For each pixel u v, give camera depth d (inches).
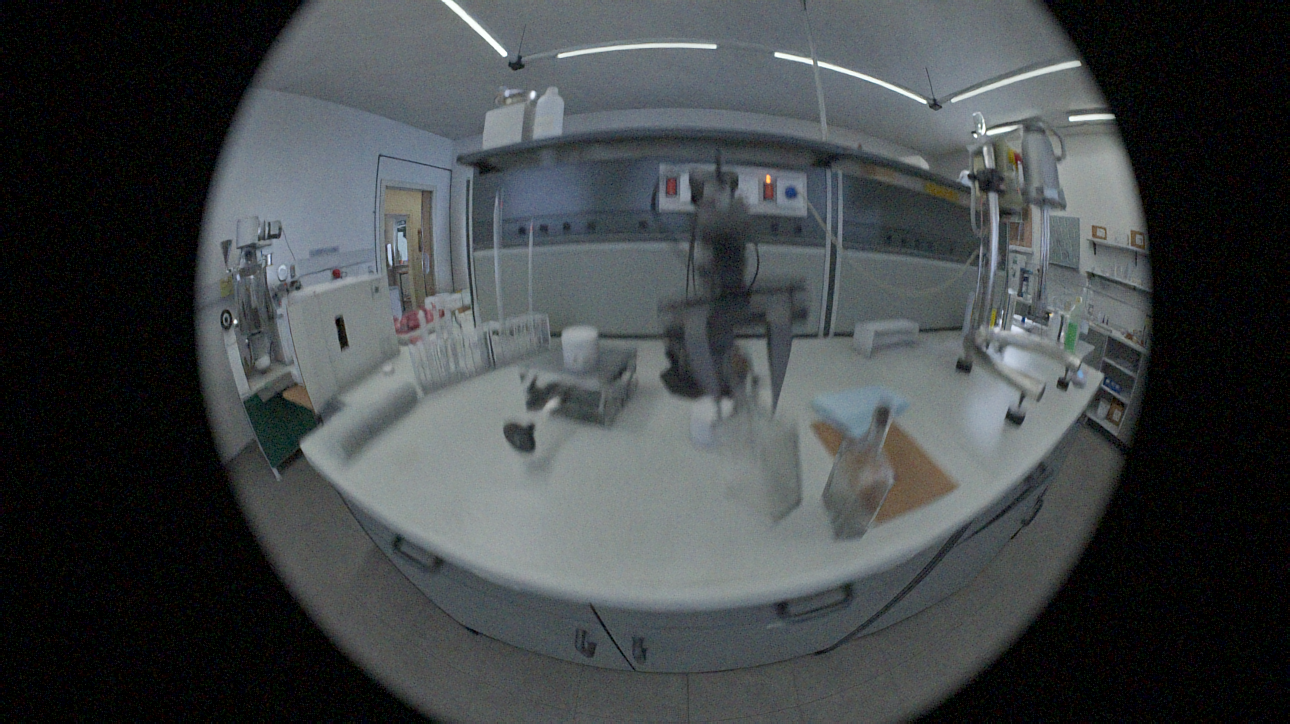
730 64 91.09
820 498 11.72
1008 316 25.60
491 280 34.65
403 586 17.61
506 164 34.14
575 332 20.28
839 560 7.89
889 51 57.26
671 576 8.32
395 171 95.98
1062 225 46.56
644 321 35.75
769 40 71.22
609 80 104.31
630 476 14.15
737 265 11.16
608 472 14.35
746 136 27.37
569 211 32.80
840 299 35.11
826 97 105.91
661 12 60.26
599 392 22.85
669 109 138.33
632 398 22.43
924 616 14.49
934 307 35.31
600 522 10.93
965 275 34.09
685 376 23.87
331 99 39.22
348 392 16.12
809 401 21.21
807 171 31.60
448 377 22.53
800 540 9.47
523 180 31.85
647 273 34.52
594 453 15.84
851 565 7.42
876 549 7.77
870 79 59.80
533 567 7.84
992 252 20.25
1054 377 14.28
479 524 9.32
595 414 19.72
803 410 20.04
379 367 22.36
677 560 9.10
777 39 69.77
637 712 10.05
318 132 40.68
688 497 12.73
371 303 21.86
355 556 16.34
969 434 12.93
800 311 10.87
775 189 31.97
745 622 10.03
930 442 13.65
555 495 12.23
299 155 34.80
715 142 30.86
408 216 169.05
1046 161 9.16
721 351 23.35
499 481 12.41
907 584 10.83
